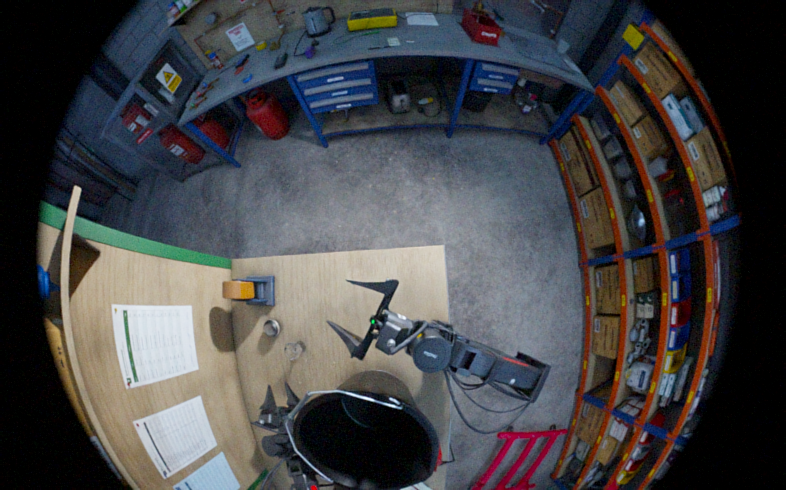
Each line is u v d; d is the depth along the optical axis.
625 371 0.766
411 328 0.371
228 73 0.978
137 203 1.988
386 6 0.922
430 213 1.622
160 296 0.358
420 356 0.304
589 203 1.301
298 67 0.885
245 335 0.652
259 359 0.634
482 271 1.526
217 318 0.589
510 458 1.192
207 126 1.488
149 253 0.330
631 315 0.853
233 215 1.731
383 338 0.298
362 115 1.593
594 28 0.533
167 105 1.017
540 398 1.298
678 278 0.468
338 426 0.503
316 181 1.725
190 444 0.265
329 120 1.605
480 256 1.545
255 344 0.645
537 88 1.609
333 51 0.893
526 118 1.528
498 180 1.641
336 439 0.454
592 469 0.578
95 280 0.140
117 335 0.180
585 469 0.630
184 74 0.873
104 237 0.175
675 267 0.461
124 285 0.235
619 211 0.987
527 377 0.352
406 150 1.728
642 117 0.537
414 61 1.514
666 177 0.525
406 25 0.926
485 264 1.533
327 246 1.622
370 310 0.648
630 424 0.497
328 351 0.632
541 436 1.100
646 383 0.536
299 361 0.629
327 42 0.924
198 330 0.487
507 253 1.536
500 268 1.521
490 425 1.296
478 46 0.858
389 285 0.381
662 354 0.434
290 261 0.688
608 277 1.148
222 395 0.505
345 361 0.624
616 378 0.809
